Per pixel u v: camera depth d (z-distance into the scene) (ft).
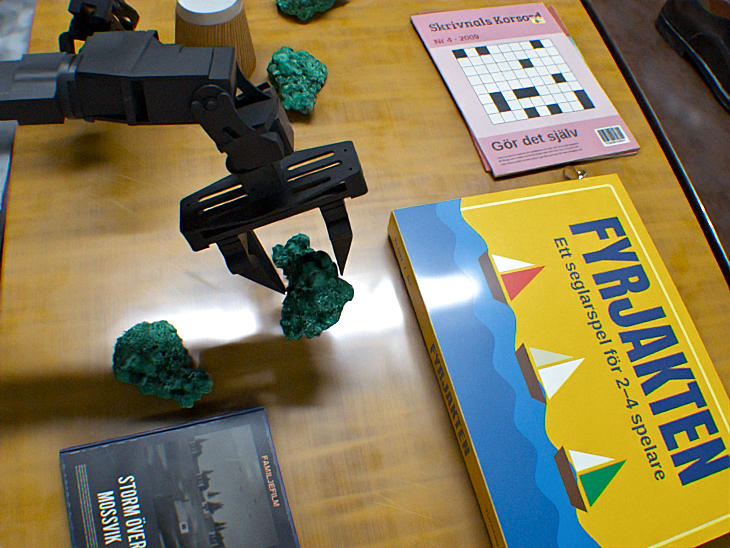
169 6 2.887
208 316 2.177
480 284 2.179
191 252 2.285
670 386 2.071
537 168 2.611
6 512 1.792
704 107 2.999
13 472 1.852
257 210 1.704
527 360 2.064
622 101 2.892
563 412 1.992
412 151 2.605
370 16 2.975
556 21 3.095
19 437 1.906
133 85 1.437
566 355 2.087
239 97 1.649
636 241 2.336
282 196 1.713
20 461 1.871
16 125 2.488
